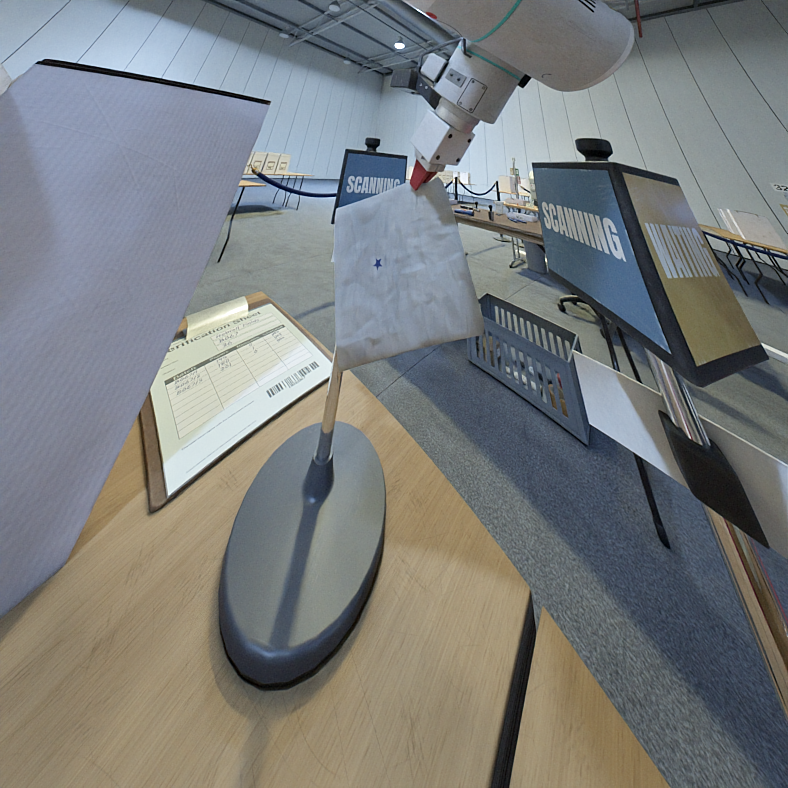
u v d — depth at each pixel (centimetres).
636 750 27.8
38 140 33.2
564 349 184.5
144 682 27.5
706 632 110.5
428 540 33.1
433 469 38.2
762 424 199.7
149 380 36.2
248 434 40.1
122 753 25.8
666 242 20.7
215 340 55.6
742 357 20.3
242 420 41.5
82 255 33.8
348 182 41.2
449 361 177.6
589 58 22.5
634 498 134.4
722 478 19.2
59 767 25.8
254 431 40.5
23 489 31.5
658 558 120.7
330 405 35.6
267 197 766.7
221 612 28.9
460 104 31.9
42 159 33.2
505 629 29.9
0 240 31.2
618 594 109.9
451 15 22.6
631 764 27.4
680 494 142.3
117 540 33.6
